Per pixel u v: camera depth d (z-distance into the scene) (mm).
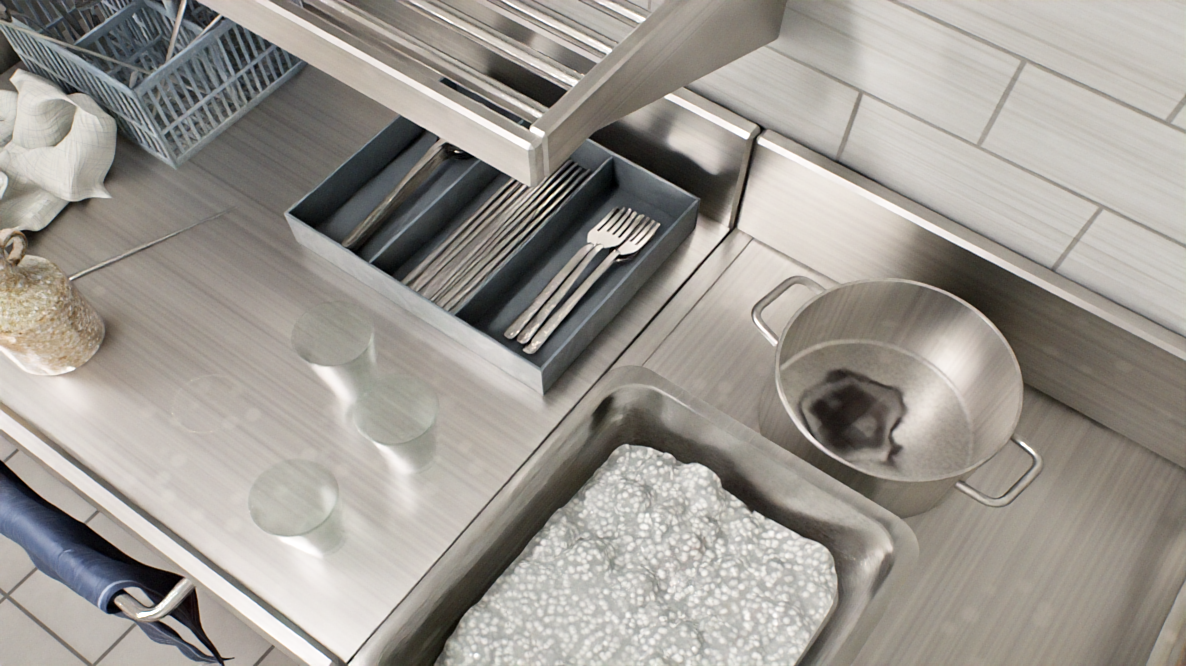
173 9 1047
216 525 909
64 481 912
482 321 1007
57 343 941
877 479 825
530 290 1025
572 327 1005
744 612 787
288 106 1144
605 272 1036
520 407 967
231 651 1688
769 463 792
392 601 878
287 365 987
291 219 1007
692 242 1059
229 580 869
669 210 1064
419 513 916
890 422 960
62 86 1111
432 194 1082
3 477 966
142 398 968
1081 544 907
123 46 1086
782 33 848
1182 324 836
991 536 910
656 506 823
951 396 974
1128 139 731
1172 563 899
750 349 999
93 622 1709
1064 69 718
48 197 1052
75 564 904
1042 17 697
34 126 1041
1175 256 787
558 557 807
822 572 810
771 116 935
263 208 1076
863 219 934
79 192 1063
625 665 772
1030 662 857
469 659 774
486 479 932
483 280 1023
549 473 801
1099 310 851
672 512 818
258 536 904
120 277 1033
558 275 1016
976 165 835
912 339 977
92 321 975
